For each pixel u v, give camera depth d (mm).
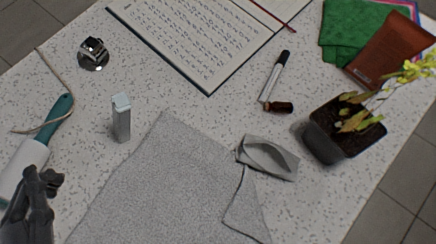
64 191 735
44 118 801
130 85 843
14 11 2008
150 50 887
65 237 699
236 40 895
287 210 735
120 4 931
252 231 700
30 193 526
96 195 733
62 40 890
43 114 805
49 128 759
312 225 726
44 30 1961
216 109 824
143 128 798
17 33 1946
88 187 740
